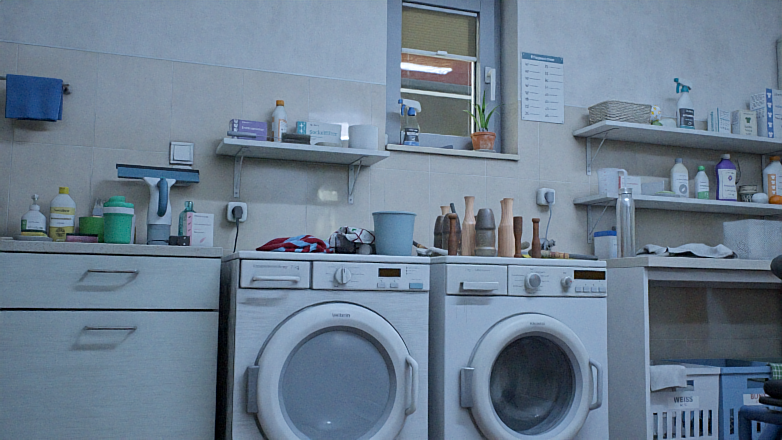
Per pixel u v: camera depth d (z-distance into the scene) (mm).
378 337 2239
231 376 2169
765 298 3593
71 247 2103
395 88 3176
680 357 3394
